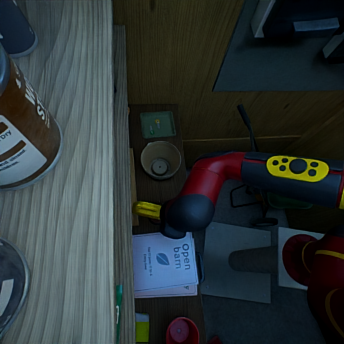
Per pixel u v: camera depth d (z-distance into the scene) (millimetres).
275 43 886
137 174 1032
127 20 758
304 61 988
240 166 522
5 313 199
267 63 977
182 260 921
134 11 734
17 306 212
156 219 774
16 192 253
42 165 248
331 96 1268
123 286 498
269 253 1191
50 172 265
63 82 310
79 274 232
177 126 1141
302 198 463
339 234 696
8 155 203
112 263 239
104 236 247
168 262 913
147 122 1127
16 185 246
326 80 1119
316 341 1683
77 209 254
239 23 793
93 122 293
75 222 249
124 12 734
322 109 1382
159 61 929
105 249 242
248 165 508
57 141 263
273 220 1753
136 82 1025
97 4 367
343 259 651
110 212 256
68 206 254
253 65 981
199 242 1829
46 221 246
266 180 489
